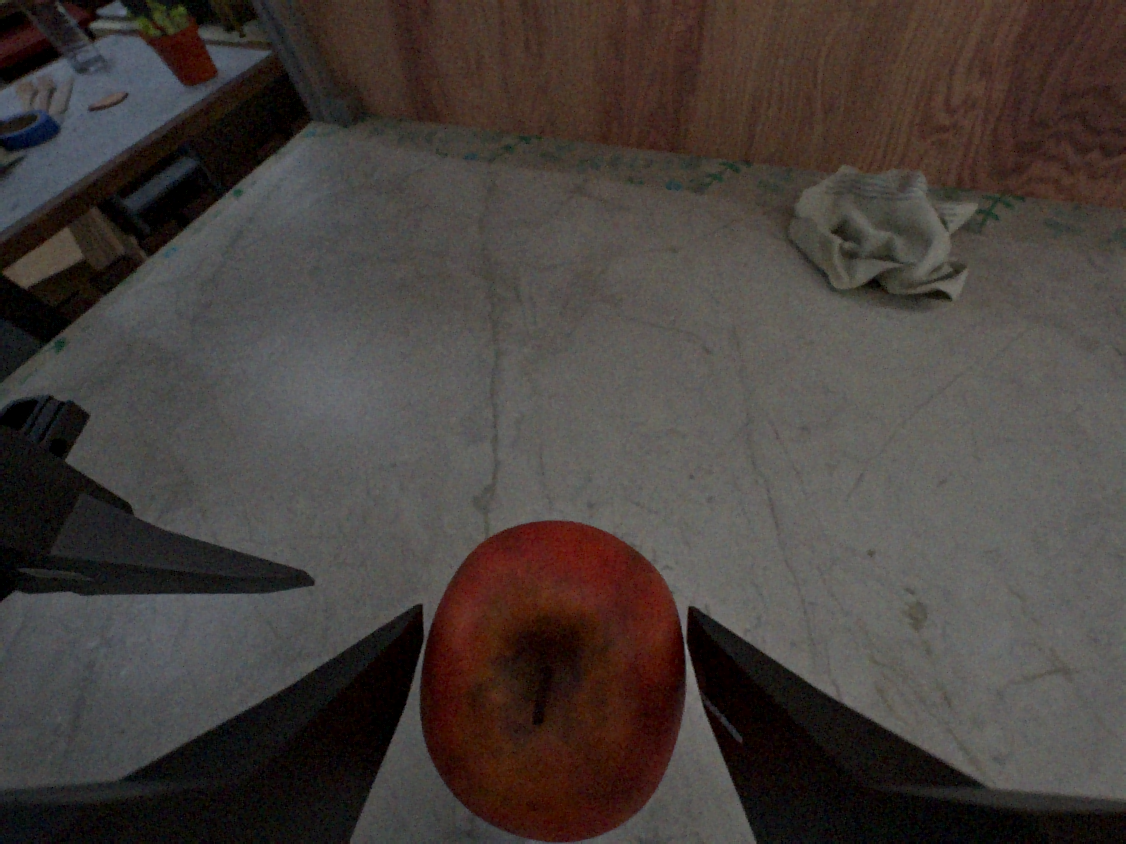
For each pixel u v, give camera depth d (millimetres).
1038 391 364
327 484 376
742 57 477
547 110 599
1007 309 408
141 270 551
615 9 484
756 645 289
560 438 379
